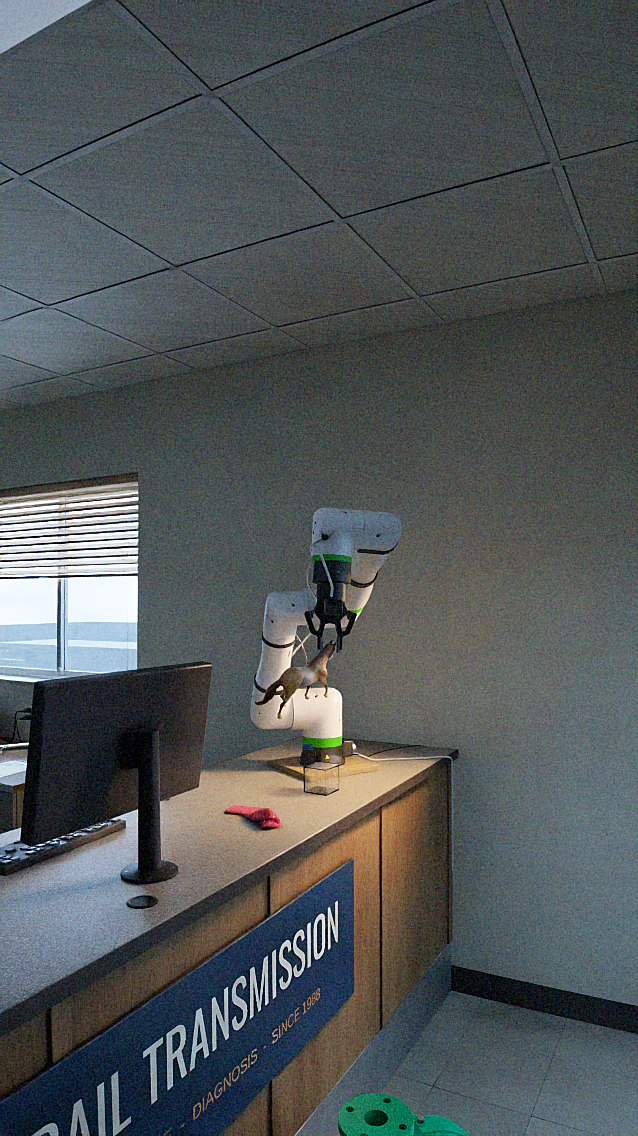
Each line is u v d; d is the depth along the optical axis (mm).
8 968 1074
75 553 3817
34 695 1302
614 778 2444
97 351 3092
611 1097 2050
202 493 3342
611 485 2483
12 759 3389
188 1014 1323
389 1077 2165
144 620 3487
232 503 3257
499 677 2650
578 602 2524
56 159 1727
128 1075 1178
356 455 2965
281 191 1873
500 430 2679
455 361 2772
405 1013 2286
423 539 2812
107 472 3641
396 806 2259
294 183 1836
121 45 1341
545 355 2606
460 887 2690
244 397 3246
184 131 1614
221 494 3289
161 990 1283
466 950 2669
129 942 1174
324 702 2371
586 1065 2207
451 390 2776
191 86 1464
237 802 2009
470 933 2664
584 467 2529
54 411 3851
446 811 2676
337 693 2416
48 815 1325
